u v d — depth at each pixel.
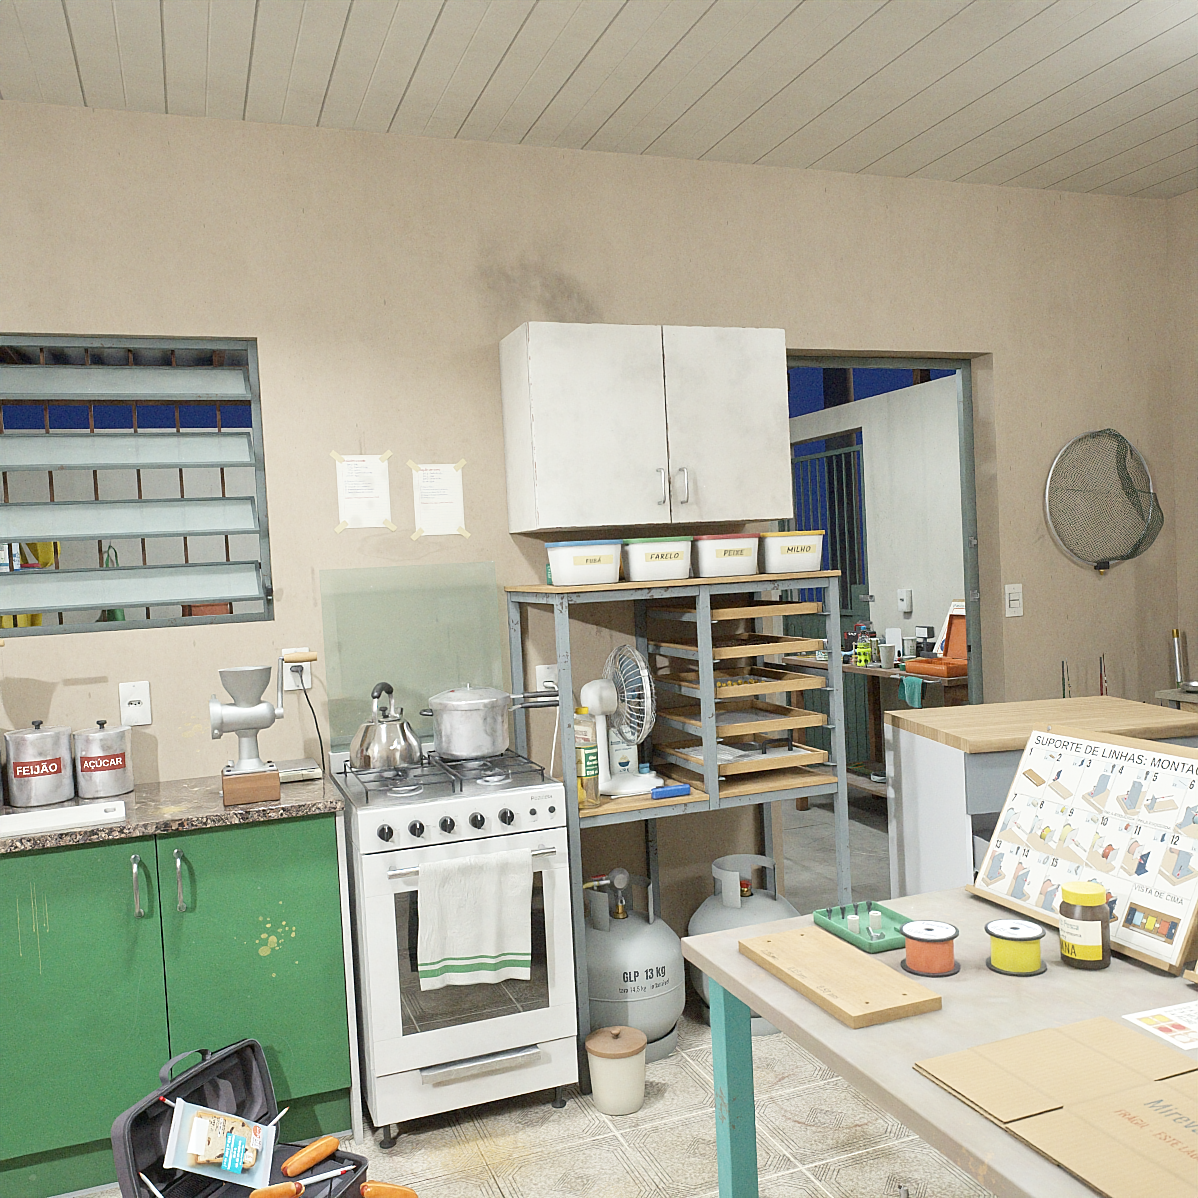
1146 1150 1.105
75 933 2.501
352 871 2.774
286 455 3.116
